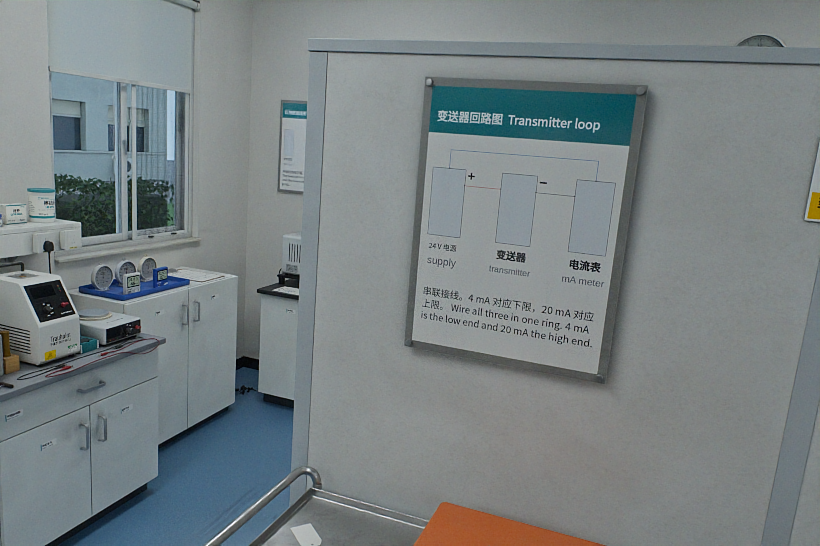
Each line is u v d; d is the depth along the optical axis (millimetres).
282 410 4224
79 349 2668
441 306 1524
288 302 4071
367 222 1578
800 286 1268
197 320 3624
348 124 1555
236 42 4345
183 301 3532
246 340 4923
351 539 1501
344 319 1644
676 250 1338
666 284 1356
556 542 1331
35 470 2464
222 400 4009
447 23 4001
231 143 4449
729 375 1340
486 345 1499
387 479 1673
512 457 1540
